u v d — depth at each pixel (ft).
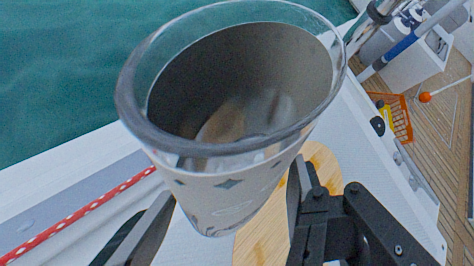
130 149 0.774
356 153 1.227
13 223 0.541
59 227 0.537
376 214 0.229
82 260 0.621
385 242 0.196
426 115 5.229
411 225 1.119
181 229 0.692
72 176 0.667
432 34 5.057
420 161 4.113
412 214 1.163
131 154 0.732
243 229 0.593
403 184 1.262
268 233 0.615
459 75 8.124
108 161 0.727
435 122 5.238
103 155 0.776
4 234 0.525
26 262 0.542
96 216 0.643
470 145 5.356
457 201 3.948
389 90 5.092
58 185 0.643
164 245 0.653
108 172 0.679
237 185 0.173
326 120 1.266
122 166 0.703
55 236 0.587
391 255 0.183
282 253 0.603
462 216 3.781
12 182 0.872
